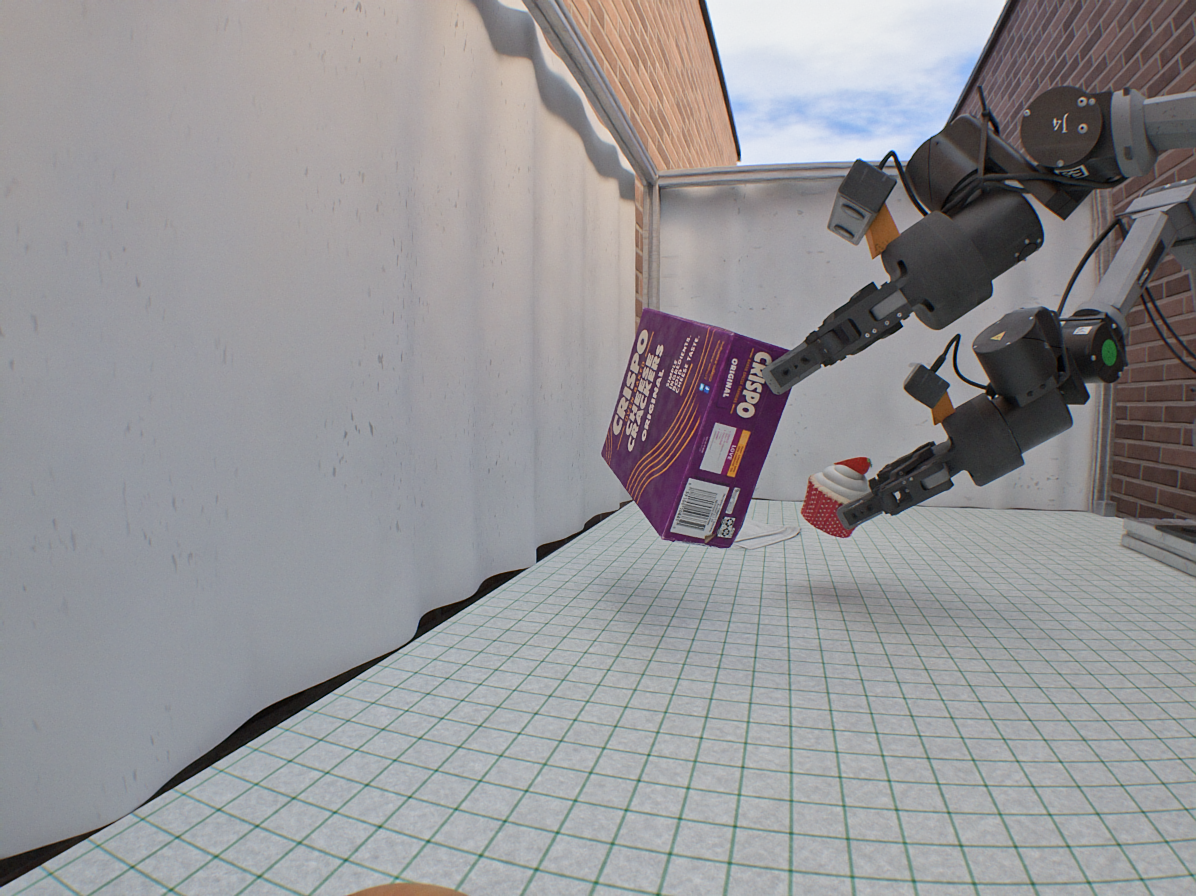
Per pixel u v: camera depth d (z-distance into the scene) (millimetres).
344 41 368
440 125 509
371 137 402
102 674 224
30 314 196
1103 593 547
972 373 1098
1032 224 363
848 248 1140
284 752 298
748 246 1200
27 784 191
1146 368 1599
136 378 251
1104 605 511
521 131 650
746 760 305
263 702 343
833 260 1149
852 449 1170
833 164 1093
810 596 587
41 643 201
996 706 343
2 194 180
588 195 924
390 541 443
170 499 273
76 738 210
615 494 1082
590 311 959
